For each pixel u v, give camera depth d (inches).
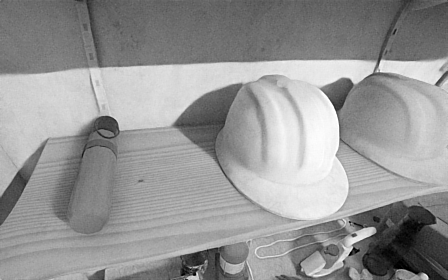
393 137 16.70
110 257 10.87
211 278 29.20
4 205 17.62
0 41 14.29
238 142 14.89
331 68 21.86
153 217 12.84
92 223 10.94
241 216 13.15
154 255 11.36
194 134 19.53
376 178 16.18
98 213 10.83
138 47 16.64
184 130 19.95
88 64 16.00
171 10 15.80
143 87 18.40
